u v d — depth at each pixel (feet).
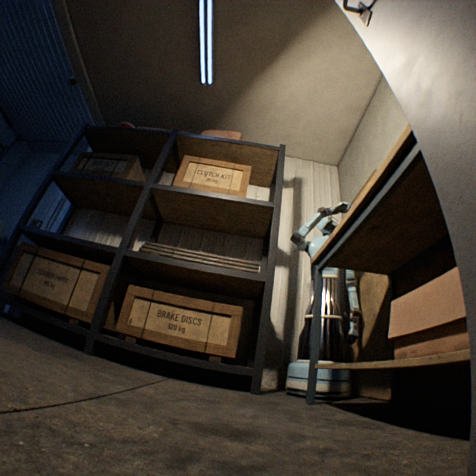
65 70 16.988
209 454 1.136
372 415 2.687
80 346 5.690
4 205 22.649
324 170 10.471
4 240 19.617
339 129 8.959
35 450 0.588
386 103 6.464
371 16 1.558
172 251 6.586
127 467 0.757
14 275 5.314
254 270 6.449
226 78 7.915
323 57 6.713
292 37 6.351
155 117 9.753
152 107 9.315
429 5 0.806
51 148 26.271
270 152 8.082
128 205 7.872
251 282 5.931
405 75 1.127
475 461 0.357
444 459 0.901
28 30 13.306
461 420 1.739
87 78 8.109
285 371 6.483
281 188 7.102
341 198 9.641
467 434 1.246
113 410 1.521
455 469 0.730
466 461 0.781
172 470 0.844
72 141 7.638
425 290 2.253
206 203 7.115
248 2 5.616
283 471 0.997
